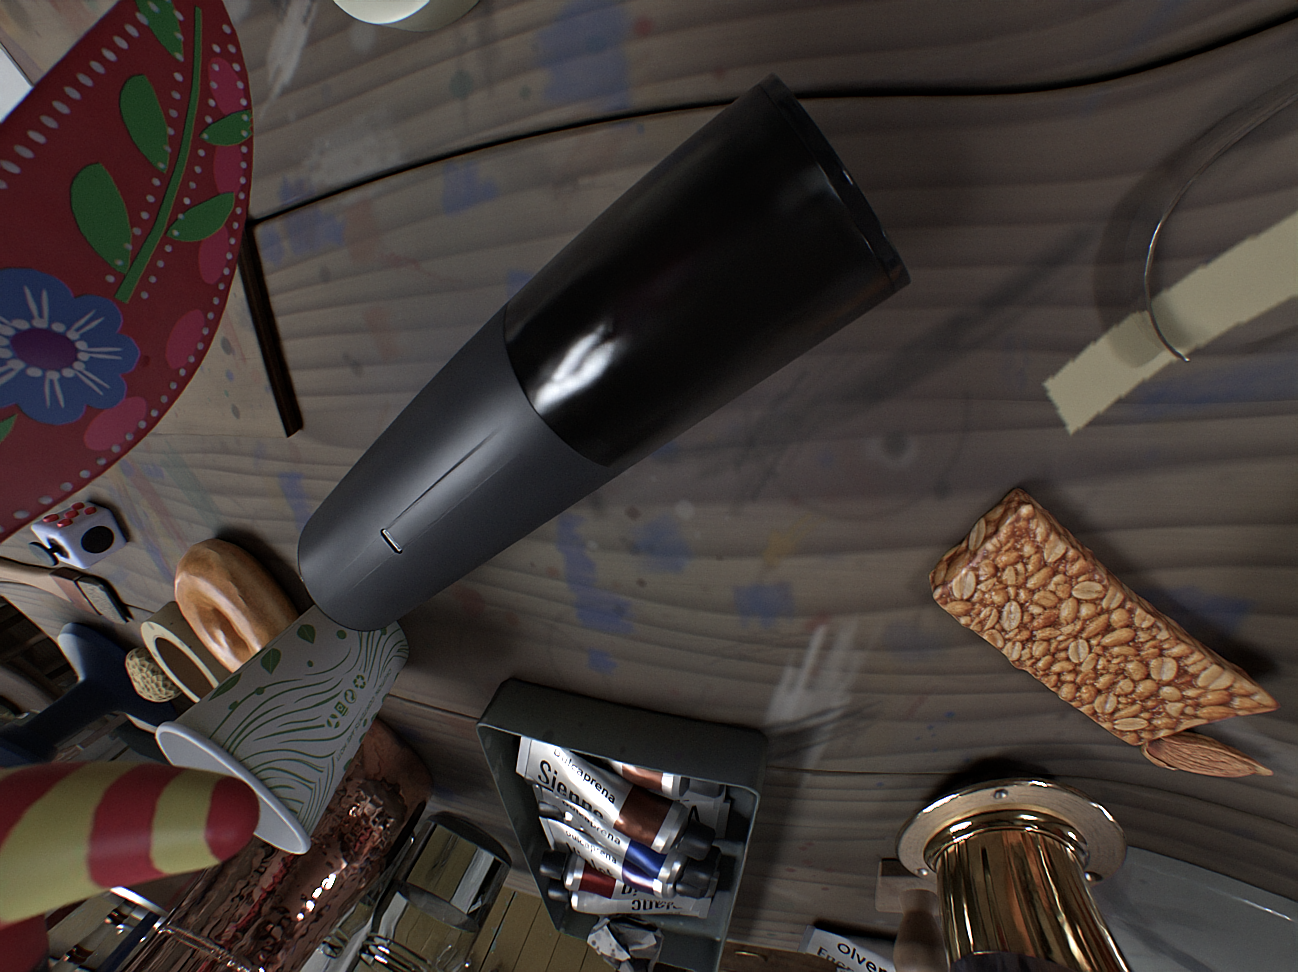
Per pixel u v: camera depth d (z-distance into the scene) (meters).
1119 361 0.131
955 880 0.190
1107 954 0.159
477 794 0.344
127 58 0.060
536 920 1.523
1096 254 0.122
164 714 0.505
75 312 0.059
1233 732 0.171
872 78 0.121
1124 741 0.187
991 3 0.106
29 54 0.176
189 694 0.402
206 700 0.196
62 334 0.058
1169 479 0.140
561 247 0.166
